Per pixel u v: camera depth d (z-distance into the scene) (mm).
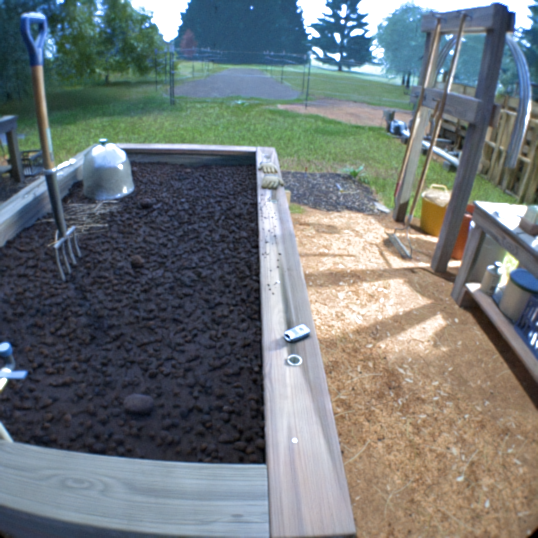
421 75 2599
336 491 585
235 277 1354
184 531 509
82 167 2224
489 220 1791
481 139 1976
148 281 1291
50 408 800
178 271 1363
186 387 906
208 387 899
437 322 1960
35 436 716
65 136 5517
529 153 3903
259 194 1838
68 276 1345
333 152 5211
